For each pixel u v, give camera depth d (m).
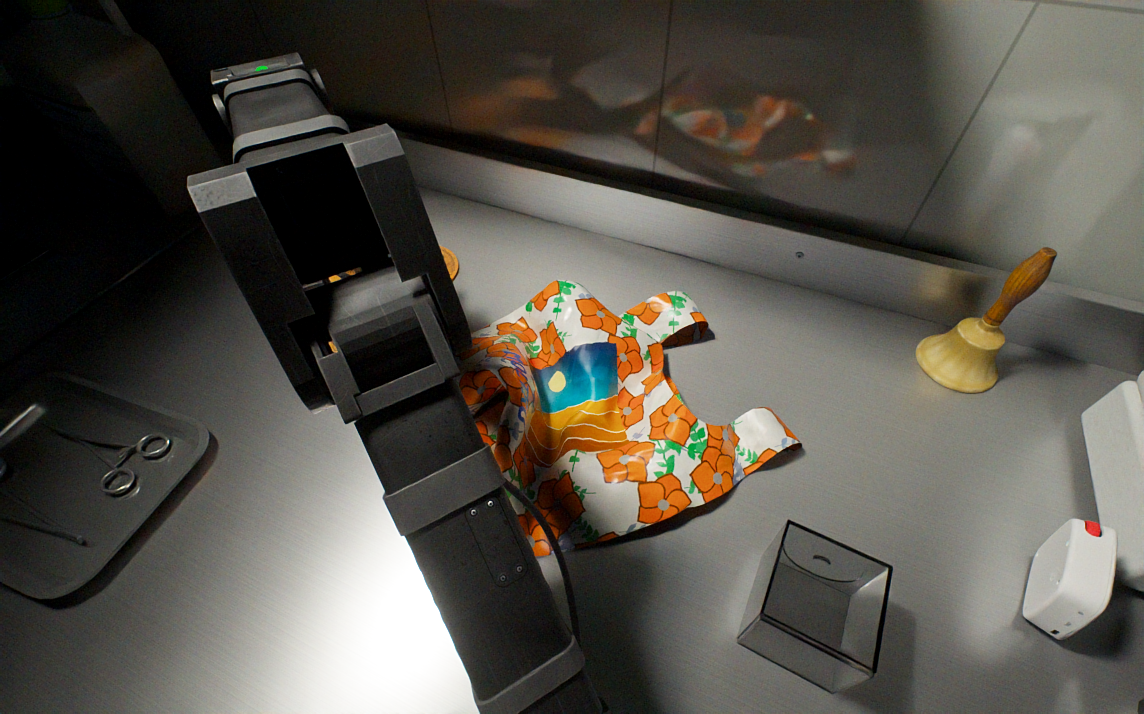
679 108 0.608
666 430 0.490
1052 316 0.577
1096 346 0.581
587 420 0.525
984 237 0.574
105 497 0.511
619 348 0.564
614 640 0.428
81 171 0.911
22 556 0.476
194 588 0.458
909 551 0.470
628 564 0.466
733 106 0.582
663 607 0.443
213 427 0.560
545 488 0.508
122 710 0.403
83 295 0.718
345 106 0.813
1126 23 0.417
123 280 0.741
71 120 0.725
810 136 0.572
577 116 0.667
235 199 0.216
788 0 0.494
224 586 0.458
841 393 0.577
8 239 0.777
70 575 0.465
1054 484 0.508
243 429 0.558
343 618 0.441
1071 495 0.501
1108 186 0.497
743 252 0.678
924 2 0.457
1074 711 0.395
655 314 0.616
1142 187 0.487
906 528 0.483
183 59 0.884
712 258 0.704
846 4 0.479
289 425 0.560
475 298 0.676
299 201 0.240
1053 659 0.416
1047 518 0.487
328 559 0.472
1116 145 0.473
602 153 0.690
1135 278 0.543
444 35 0.661
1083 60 0.442
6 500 0.510
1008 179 0.526
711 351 0.617
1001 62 0.464
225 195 0.215
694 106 0.599
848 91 0.527
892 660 0.417
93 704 0.405
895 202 0.585
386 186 0.238
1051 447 0.533
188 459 0.514
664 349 0.618
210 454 0.540
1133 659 0.415
